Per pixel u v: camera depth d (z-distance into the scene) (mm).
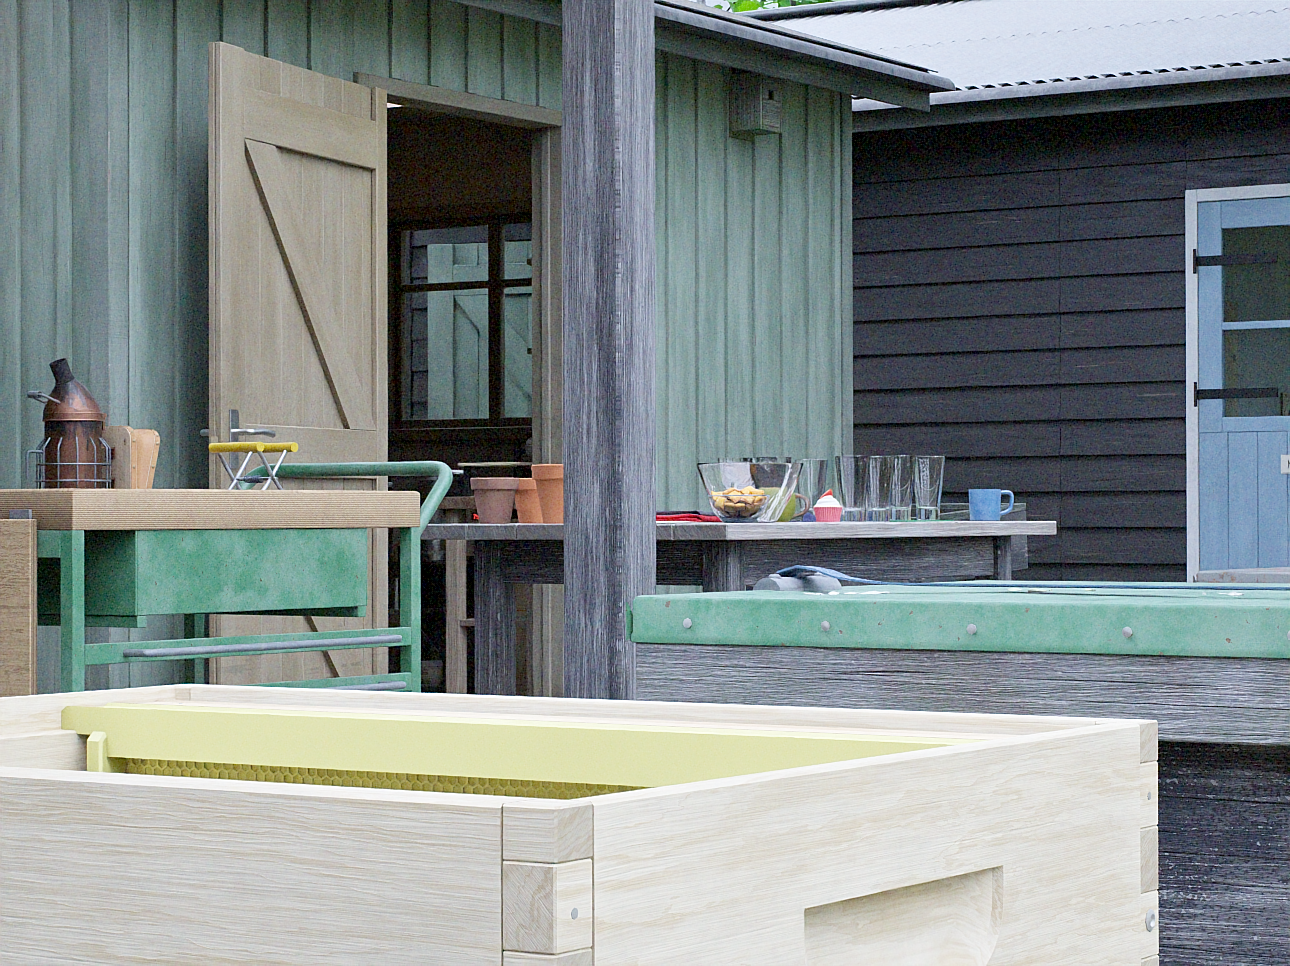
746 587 10141
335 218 8612
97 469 4614
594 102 5182
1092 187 12453
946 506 10566
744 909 925
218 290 7957
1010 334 12655
